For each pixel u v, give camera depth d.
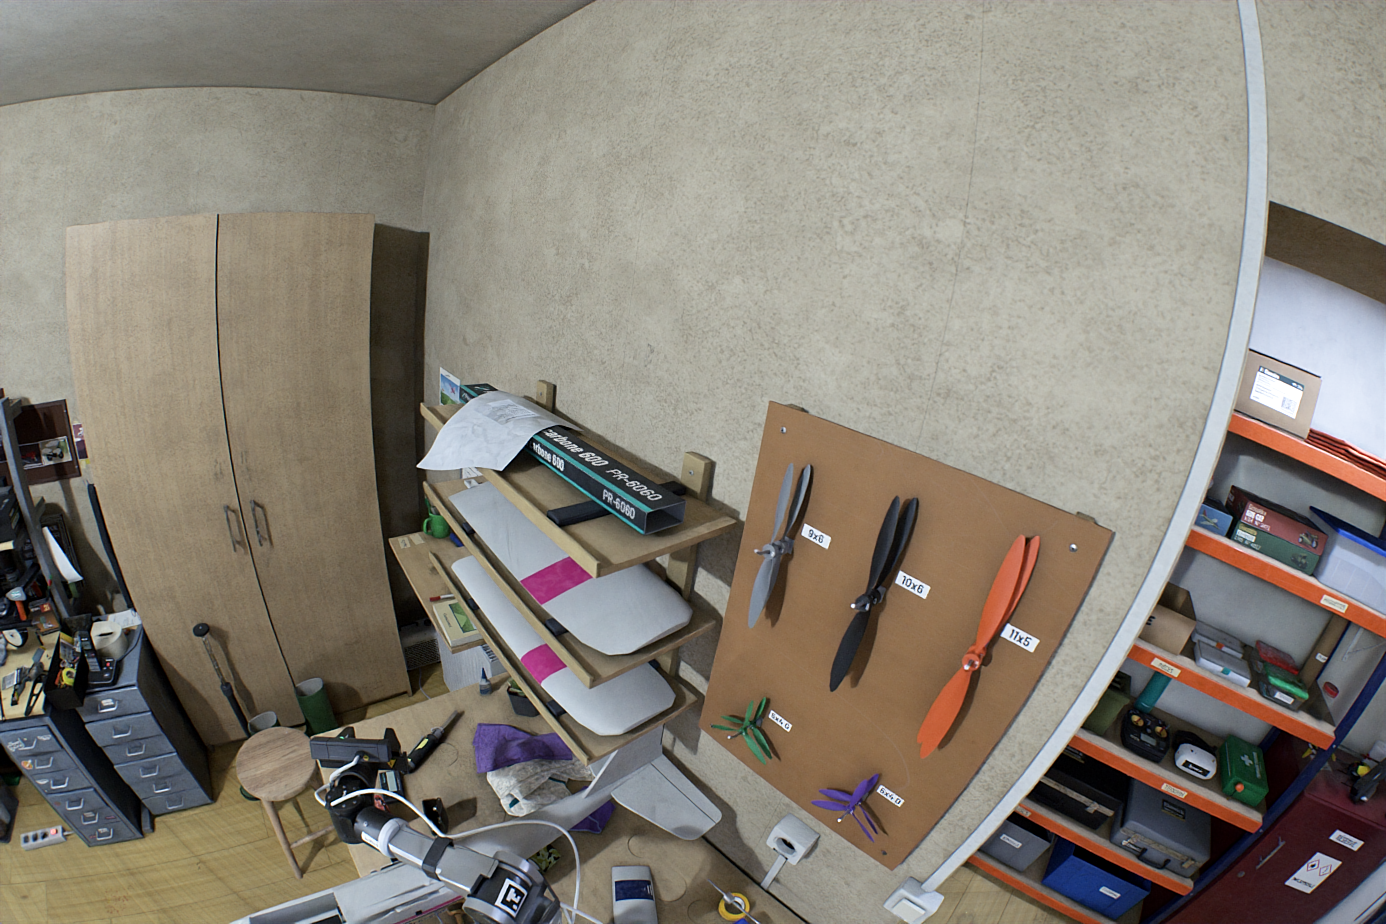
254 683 1.388
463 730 1.079
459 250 1.425
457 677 1.762
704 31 0.649
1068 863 1.116
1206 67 0.227
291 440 1.344
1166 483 0.341
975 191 0.439
